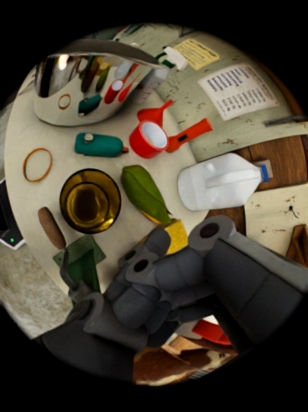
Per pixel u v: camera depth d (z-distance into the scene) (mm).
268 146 203
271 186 255
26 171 108
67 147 163
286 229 219
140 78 124
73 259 152
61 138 153
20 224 97
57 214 149
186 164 391
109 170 217
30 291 376
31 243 108
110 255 199
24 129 86
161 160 312
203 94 253
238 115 220
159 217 221
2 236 231
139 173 193
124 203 231
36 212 123
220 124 289
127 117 254
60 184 156
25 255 478
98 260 180
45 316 349
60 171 156
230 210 449
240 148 296
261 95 97
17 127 67
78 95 94
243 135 250
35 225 119
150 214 219
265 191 273
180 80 258
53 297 543
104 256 188
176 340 1341
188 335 177
